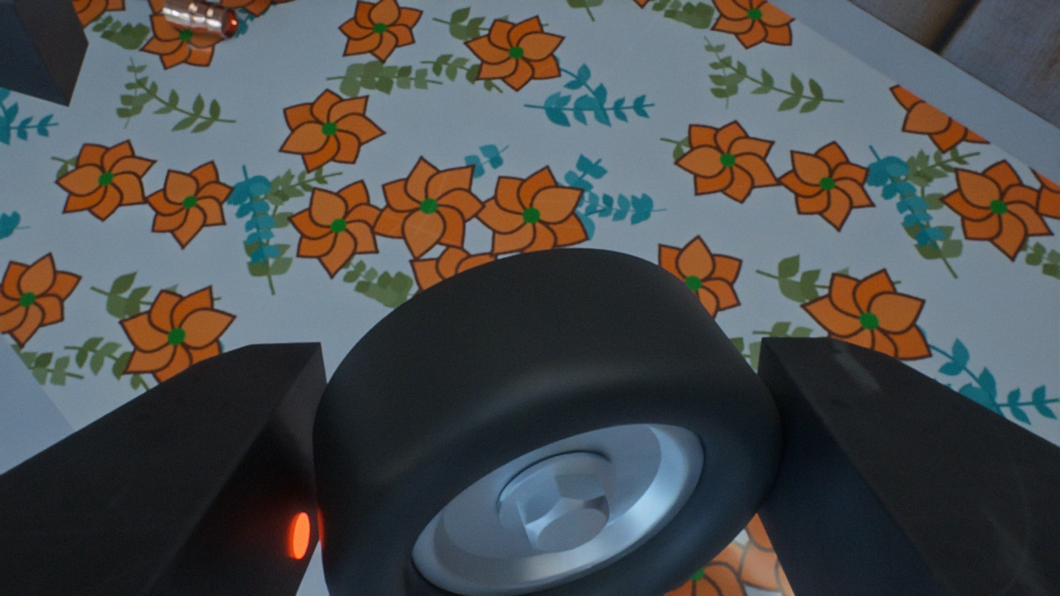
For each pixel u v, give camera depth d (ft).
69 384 1.444
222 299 1.503
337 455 0.240
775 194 1.543
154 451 0.233
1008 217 1.498
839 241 1.493
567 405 0.210
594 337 0.222
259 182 1.610
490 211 1.556
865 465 0.219
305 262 1.528
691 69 1.680
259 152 1.642
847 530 0.224
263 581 0.245
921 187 1.534
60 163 1.653
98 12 1.828
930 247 1.479
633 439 0.282
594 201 1.555
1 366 1.468
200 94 1.713
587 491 0.271
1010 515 0.197
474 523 0.285
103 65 1.760
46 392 1.440
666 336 0.231
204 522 0.202
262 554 0.244
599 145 1.610
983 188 1.526
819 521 0.247
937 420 0.243
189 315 1.492
